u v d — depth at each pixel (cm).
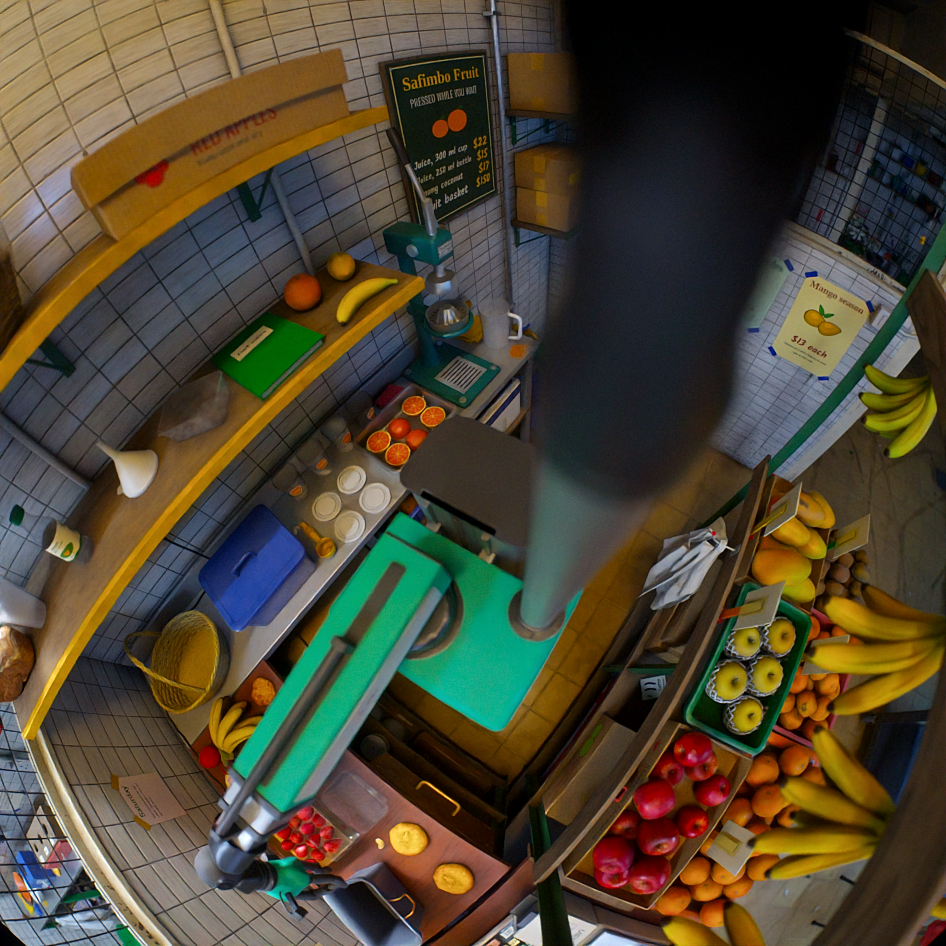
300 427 101.2
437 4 53.0
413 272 94.1
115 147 19.1
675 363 5.9
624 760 55.4
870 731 91.9
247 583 76.8
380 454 108.3
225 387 59.6
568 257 5.8
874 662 22.2
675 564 90.3
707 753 45.7
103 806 27.4
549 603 30.2
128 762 43.6
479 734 132.2
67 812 19.7
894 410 37.4
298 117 34.1
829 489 169.7
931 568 125.7
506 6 64.8
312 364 59.5
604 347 6.5
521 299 172.2
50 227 28.3
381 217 86.5
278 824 29.7
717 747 53.1
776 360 132.0
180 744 64.1
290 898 26.5
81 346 42.9
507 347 127.8
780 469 168.9
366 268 75.1
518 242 142.4
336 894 38.6
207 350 67.0
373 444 106.3
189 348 63.2
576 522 14.0
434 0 51.6
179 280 54.4
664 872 33.1
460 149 90.9
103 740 42.5
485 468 58.4
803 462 155.5
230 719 61.8
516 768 122.6
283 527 83.9
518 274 158.1
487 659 51.4
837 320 99.6
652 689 95.4
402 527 64.2
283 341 61.9
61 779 23.7
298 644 103.1
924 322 28.0
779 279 107.5
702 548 76.6
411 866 50.0
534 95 85.7
